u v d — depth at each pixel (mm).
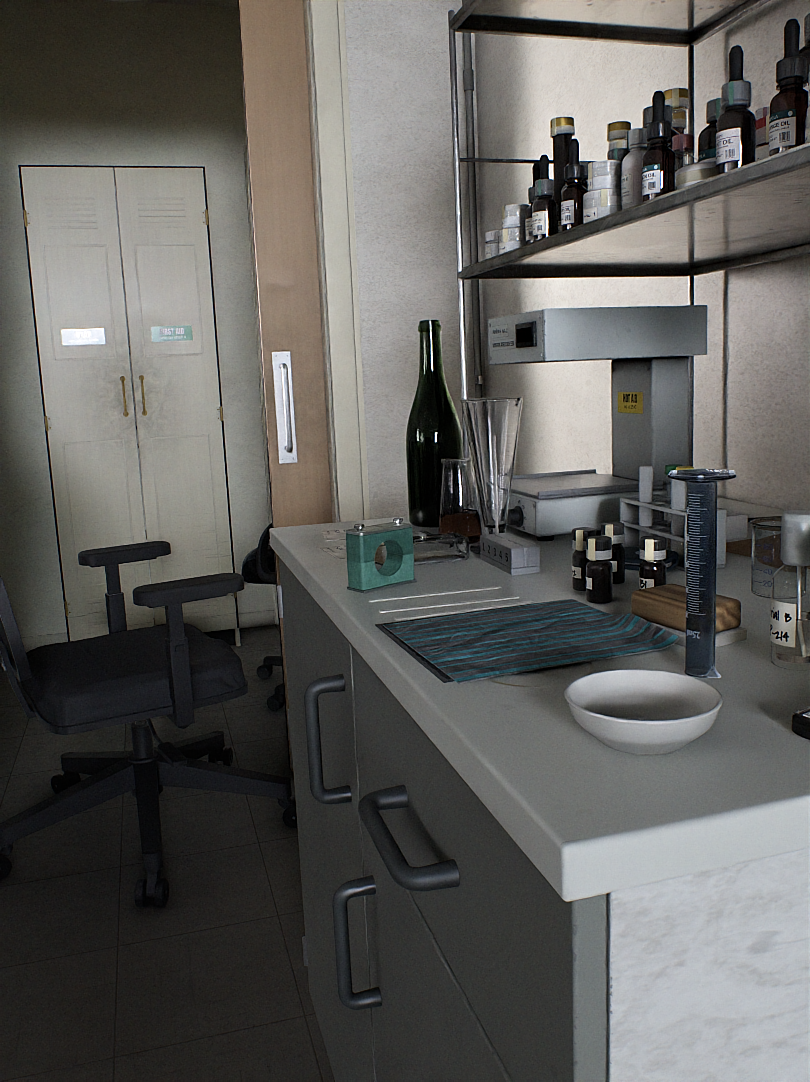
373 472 2515
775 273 1368
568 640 749
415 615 855
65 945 1863
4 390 3818
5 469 3865
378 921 916
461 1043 664
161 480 3740
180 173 3583
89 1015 1649
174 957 1811
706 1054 487
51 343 3547
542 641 750
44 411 3595
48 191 3463
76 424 3617
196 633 2413
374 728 854
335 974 1229
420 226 2449
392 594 945
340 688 975
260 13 2309
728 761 514
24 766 2774
